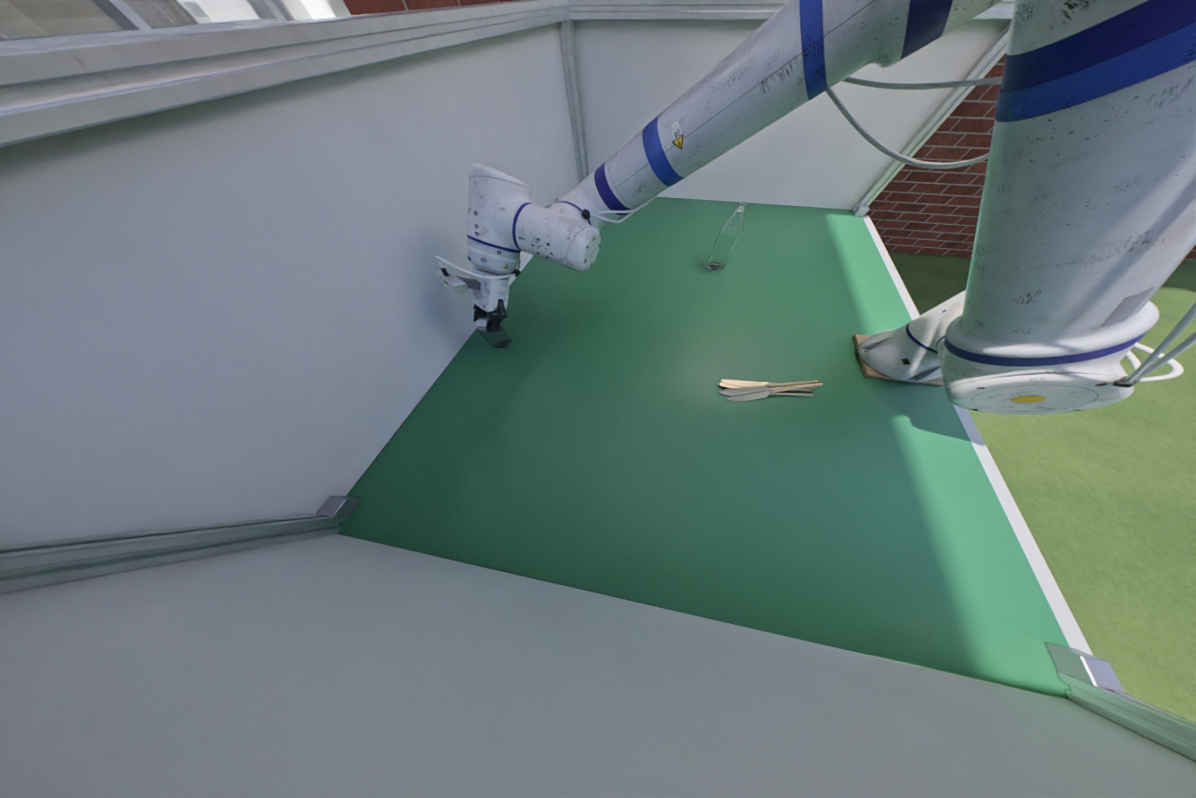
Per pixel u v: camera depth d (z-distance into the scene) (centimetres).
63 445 25.1
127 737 14.5
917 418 60.5
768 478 53.5
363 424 52.2
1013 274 29.0
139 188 25.5
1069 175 21.2
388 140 44.5
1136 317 30.4
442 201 56.9
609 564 45.8
